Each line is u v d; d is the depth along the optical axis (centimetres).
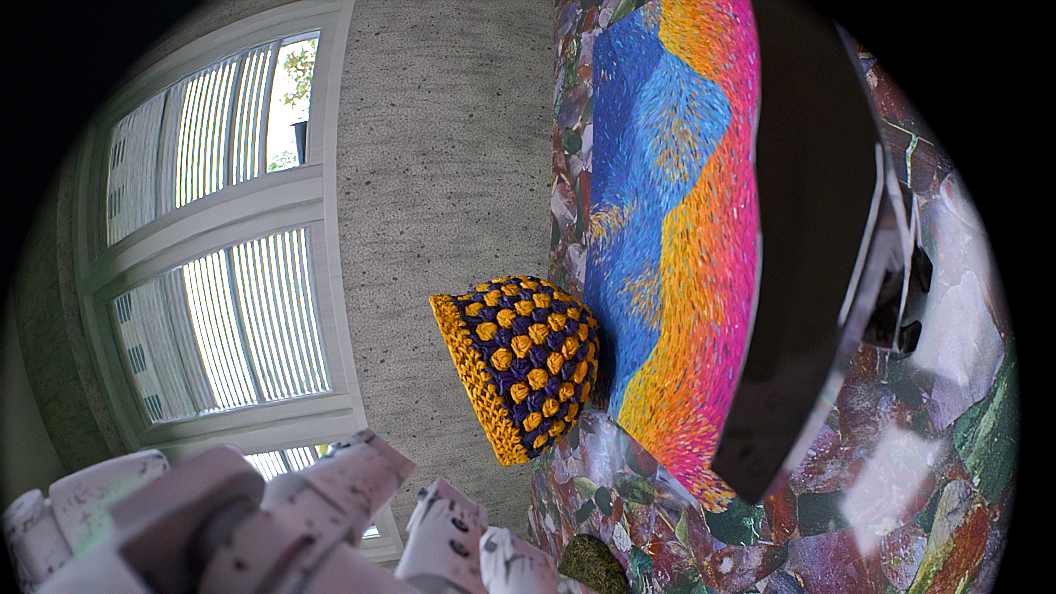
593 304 32.5
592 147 24.7
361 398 73.7
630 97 17.0
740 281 15.2
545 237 61.4
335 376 73.0
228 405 67.5
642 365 26.7
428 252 56.2
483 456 85.8
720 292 17.0
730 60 7.3
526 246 61.4
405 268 56.3
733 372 17.4
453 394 73.8
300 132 119.4
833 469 10.9
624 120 19.1
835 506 10.7
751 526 16.9
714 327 18.3
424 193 49.7
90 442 36.5
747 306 15.2
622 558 33.9
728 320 17.0
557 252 38.2
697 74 10.2
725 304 16.9
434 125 42.4
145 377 64.5
